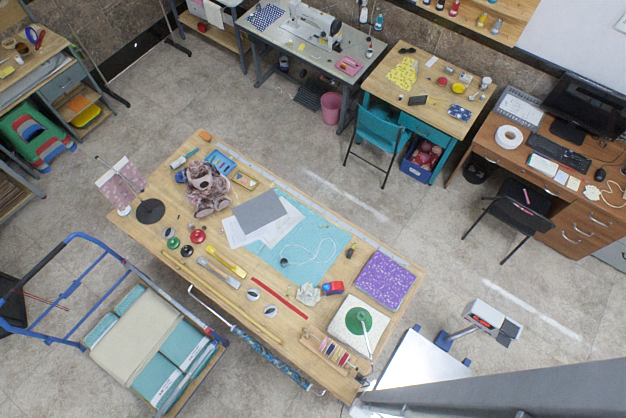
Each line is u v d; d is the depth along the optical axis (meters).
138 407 2.627
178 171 2.563
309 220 2.415
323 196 3.397
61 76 3.097
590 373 0.365
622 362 0.333
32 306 2.921
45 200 3.331
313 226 2.397
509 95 2.981
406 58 3.111
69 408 2.617
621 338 2.891
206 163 2.226
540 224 2.539
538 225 2.557
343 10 3.418
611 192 2.607
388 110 3.273
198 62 4.114
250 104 3.862
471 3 2.711
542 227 2.552
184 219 2.404
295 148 3.627
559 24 2.491
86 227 3.223
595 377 0.355
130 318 2.622
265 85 3.981
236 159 2.614
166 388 2.450
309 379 2.724
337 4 3.408
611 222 2.616
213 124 3.739
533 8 2.499
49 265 3.069
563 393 0.386
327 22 2.993
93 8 3.445
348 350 2.069
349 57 3.113
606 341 2.879
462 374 2.680
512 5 2.561
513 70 2.890
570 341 2.874
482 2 2.573
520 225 2.805
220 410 2.627
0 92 2.774
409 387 1.033
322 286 2.104
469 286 3.051
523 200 2.900
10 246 3.136
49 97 3.105
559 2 2.399
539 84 2.851
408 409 0.998
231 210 2.438
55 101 3.398
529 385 0.457
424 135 2.940
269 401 2.657
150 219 2.390
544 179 2.658
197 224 2.390
